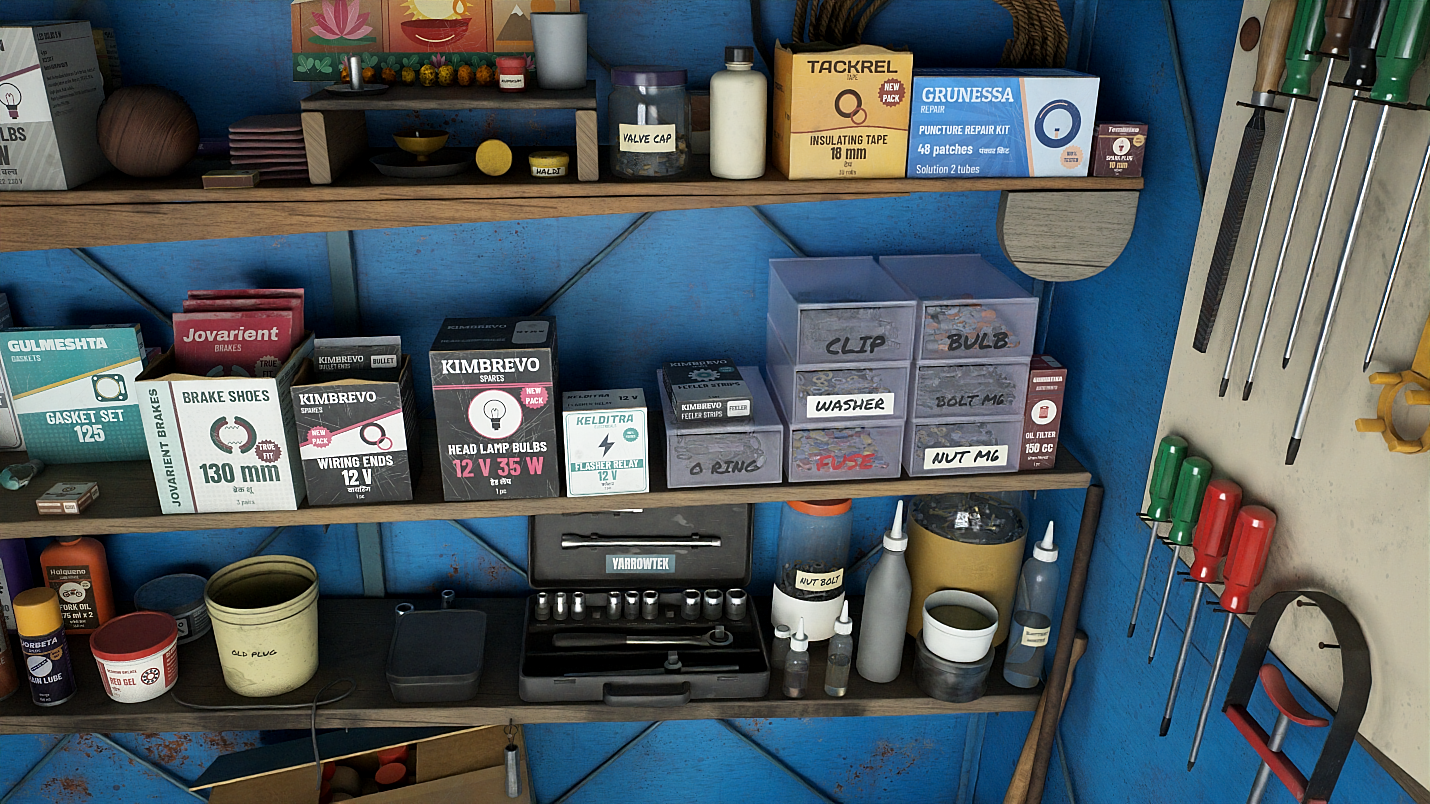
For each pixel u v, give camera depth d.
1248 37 1.071
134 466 1.446
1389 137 0.889
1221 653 1.098
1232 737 1.180
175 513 1.324
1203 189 1.214
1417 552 0.863
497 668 1.562
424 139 1.243
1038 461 1.451
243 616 1.404
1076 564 1.481
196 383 1.264
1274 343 1.045
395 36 1.360
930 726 1.974
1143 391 1.368
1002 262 1.645
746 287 1.613
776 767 1.968
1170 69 1.295
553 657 1.561
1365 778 0.974
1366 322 0.918
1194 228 1.247
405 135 1.287
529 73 1.310
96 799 1.825
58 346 1.391
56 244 1.185
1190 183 1.254
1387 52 0.840
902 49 1.259
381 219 1.215
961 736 1.991
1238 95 1.099
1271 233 1.048
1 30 1.102
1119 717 1.439
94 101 1.229
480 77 1.301
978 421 1.527
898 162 1.268
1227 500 1.085
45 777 1.797
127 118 1.168
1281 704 0.983
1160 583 1.331
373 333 1.574
